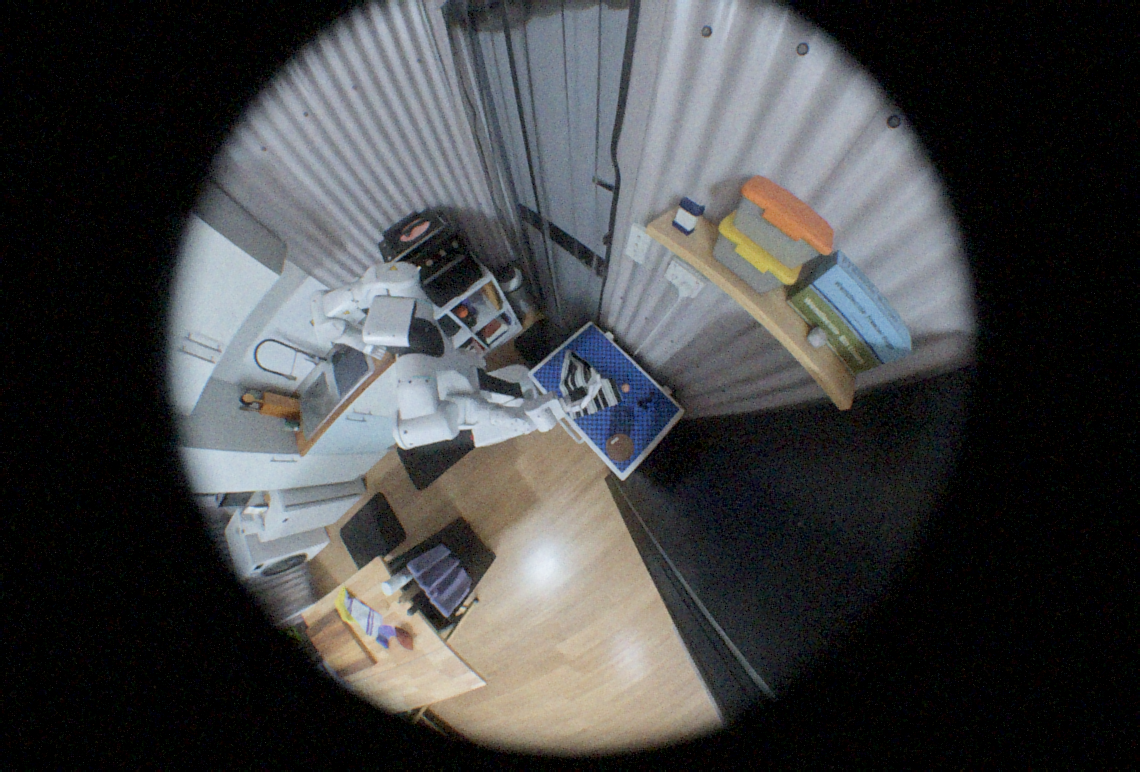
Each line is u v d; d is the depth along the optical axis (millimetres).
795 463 335
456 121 738
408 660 400
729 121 226
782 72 118
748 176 272
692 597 271
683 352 824
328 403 1053
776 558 213
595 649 985
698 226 378
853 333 222
